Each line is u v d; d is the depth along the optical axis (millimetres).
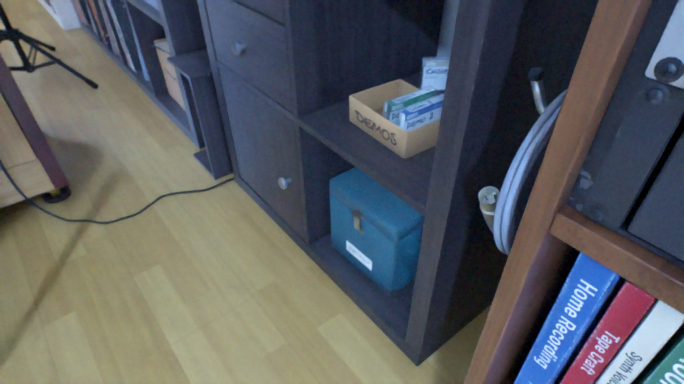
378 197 883
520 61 510
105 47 2009
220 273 1036
